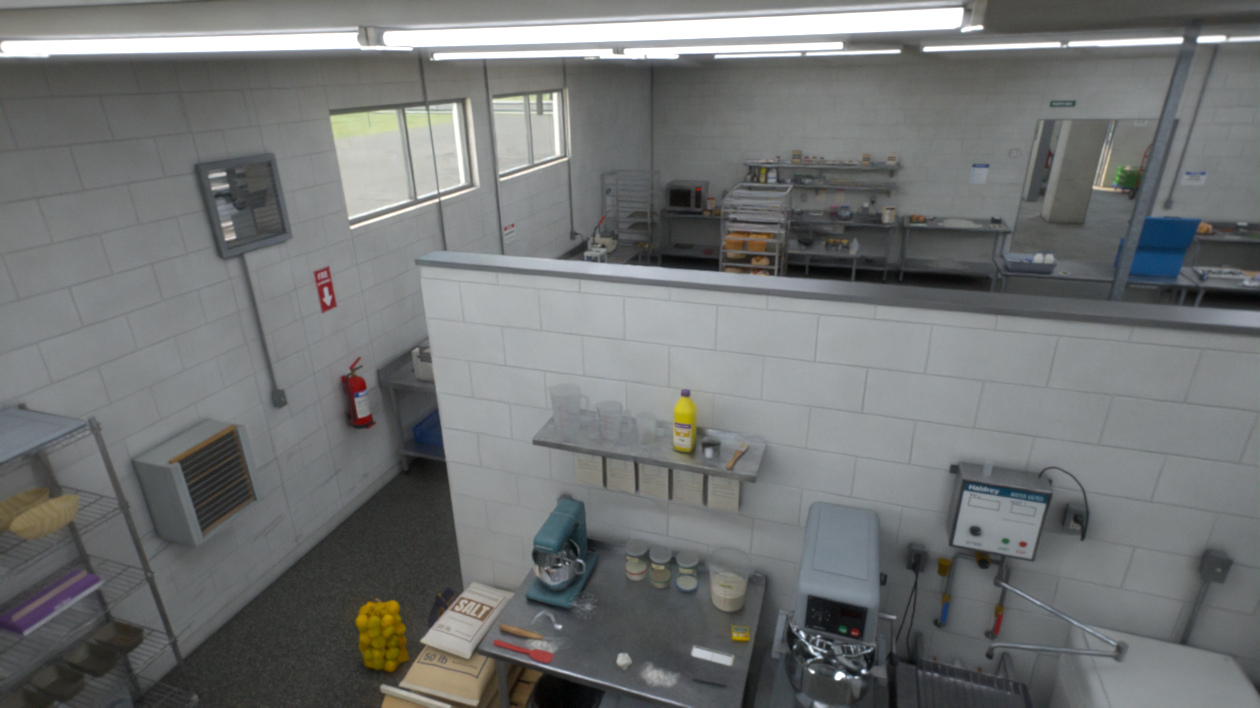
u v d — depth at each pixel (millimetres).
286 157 4265
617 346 3006
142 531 3654
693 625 2959
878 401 2706
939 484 2753
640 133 10744
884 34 4848
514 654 2834
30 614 2926
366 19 1453
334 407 4911
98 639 3284
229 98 3851
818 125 10409
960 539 2673
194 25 1602
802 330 2698
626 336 2972
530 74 7126
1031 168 15673
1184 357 2301
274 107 4141
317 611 4294
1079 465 2545
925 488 2779
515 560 3728
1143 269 7425
